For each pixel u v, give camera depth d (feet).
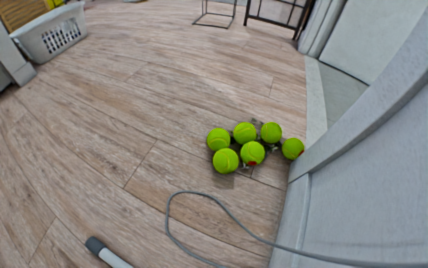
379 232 0.350
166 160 1.394
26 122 1.514
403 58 0.393
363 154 0.601
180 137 1.549
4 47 1.410
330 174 0.823
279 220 1.126
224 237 1.045
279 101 1.961
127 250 0.926
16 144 1.301
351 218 0.517
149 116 1.687
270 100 1.958
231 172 1.364
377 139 0.535
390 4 1.362
